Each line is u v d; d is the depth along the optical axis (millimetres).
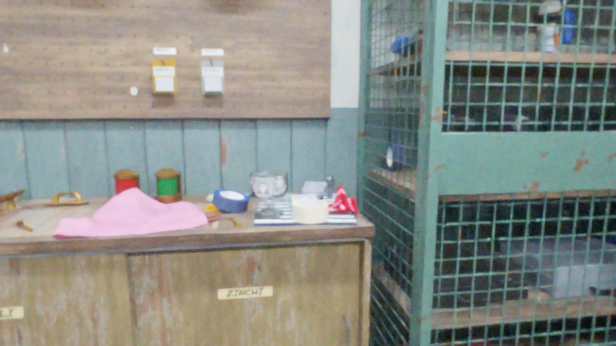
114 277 1061
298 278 1167
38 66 1374
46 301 1044
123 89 1426
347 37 1548
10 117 1385
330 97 1541
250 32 1461
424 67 1007
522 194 1172
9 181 1445
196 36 1435
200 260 1115
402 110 1626
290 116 1529
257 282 1150
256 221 1156
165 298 1117
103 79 1411
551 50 1321
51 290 1041
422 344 1080
